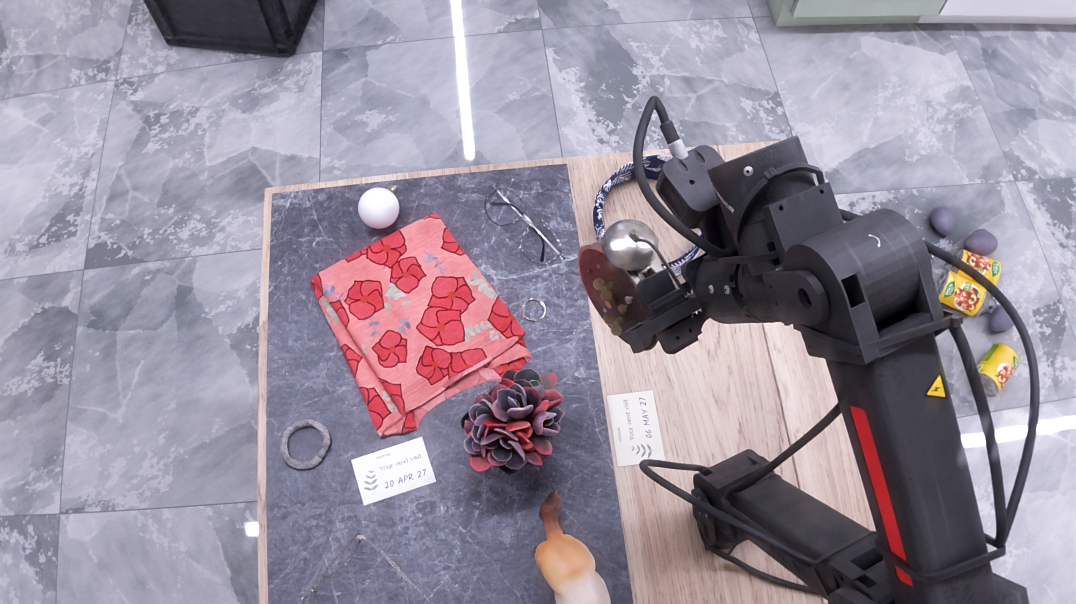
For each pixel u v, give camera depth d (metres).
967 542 0.431
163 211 1.881
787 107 2.015
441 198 1.030
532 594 0.831
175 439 1.649
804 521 0.624
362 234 1.008
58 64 2.085
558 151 1.951
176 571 1.535
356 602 0.826
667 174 0.548
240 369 1.716
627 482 0.883
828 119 2.001
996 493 0.419
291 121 1.989
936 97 2.041
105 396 1.686
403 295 0.961
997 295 0.519
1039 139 1.993
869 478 0.452
